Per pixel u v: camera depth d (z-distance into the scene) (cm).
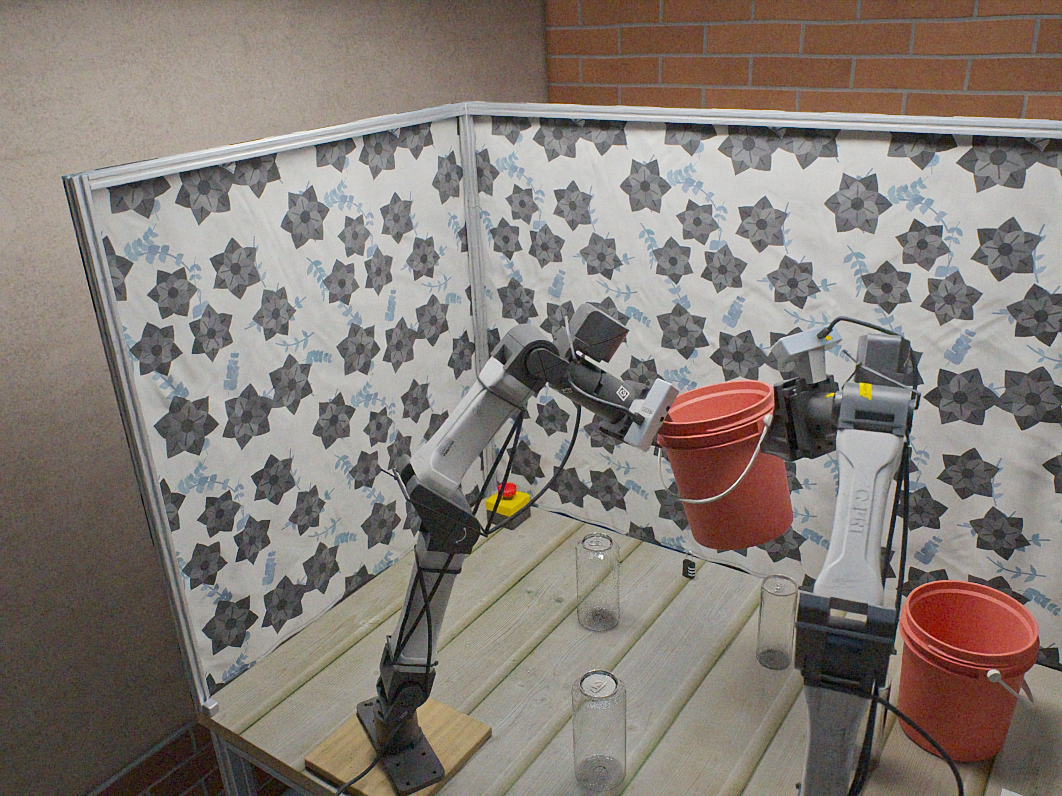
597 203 163.4
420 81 219.0
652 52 238.6
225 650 149.8
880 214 136.3
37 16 145.7
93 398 166.9
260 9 179.0
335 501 165.2
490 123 170.4
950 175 129.1
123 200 119.8
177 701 196.8
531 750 134.8
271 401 147.3
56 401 161.3
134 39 159.5
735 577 172.1
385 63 208.7
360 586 238.4
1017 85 193.4
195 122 172.5
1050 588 141.7
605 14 242.5
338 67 197.8
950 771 127.7
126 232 121.1
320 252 149.9
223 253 134.4
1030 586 143.8
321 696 147.3
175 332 130.1
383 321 165.7
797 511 162.7
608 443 182.0
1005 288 130.2
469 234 179.5
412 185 165.1
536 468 195.0
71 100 152.8
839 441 95.5
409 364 174.6
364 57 203.2
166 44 164.6
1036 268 127.0
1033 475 137.0
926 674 126.6
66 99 152.1
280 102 187.3
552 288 175.9
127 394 122.9
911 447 146.5
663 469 176.0
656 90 241.7
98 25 153.9
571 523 192.2
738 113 140.5
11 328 152.4
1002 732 127.9
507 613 165.1
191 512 138.7
